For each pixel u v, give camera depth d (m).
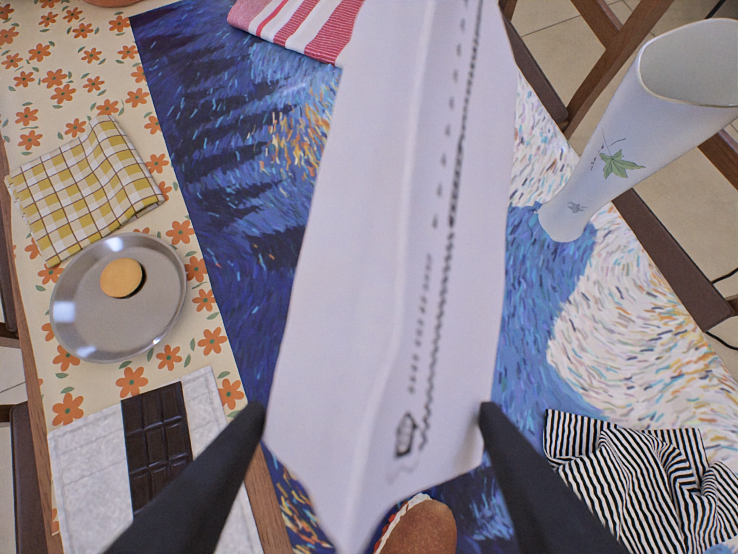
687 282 0.807
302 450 0.070
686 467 0.405
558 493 0.070
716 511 0.399
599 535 0.062
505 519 0.417
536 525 0.065
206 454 0.080
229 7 0.659
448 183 0.083
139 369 0.475
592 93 0.878
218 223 0.534
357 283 0.063
